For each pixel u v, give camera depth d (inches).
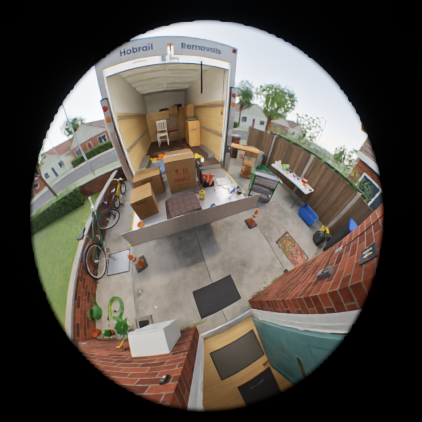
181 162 52.10
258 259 72.61
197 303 54.68
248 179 142.09
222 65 32.70
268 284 60.47
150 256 72.31
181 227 46.17
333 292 10.58
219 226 91.40
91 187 115.76
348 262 12.00
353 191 44.76
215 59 29.52
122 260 67.31
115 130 38.85
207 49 23.70
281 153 121.59
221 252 76.79
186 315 49.93
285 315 23.92
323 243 76.42
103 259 64.87
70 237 71.12
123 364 11.03
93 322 32.11
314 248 74.17
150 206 48.81
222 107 61.46
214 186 69.37
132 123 68.26
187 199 54.01
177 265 69.75
